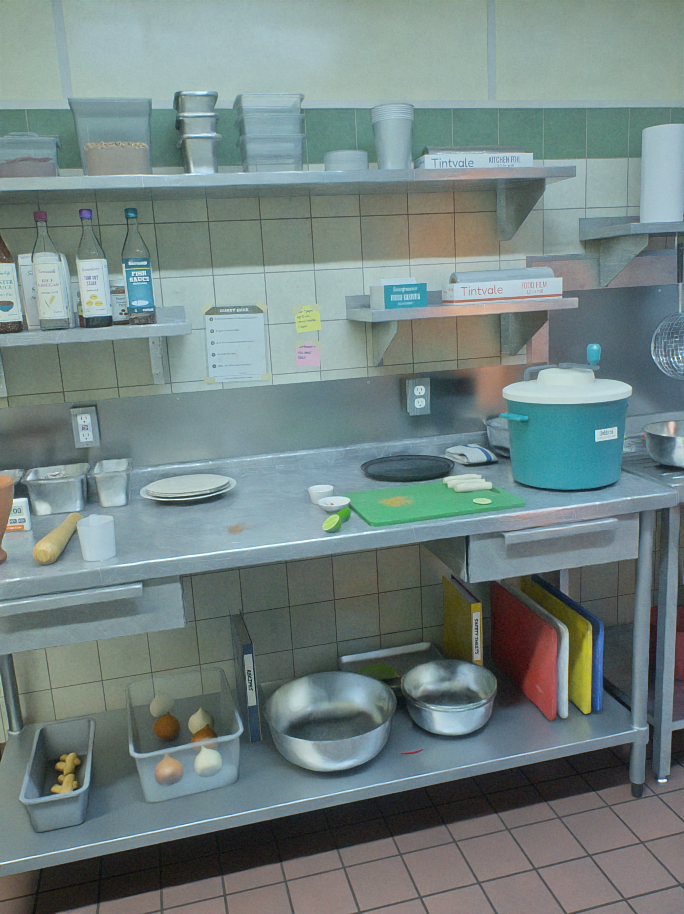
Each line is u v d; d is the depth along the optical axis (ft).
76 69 6.722
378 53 7.312
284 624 8.228
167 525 6.232
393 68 7.372
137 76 6.850
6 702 7.403
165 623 5.581
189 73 6.947
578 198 8.090
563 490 6.596
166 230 7.162
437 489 6.704
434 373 8.078
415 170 6.690
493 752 6.742
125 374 7.326
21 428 7.189
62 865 6.698
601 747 6.888
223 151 7.147
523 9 7.563
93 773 6.765
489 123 7.703
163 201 7.106
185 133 6.372
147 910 6.153
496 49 7.575
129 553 5.599
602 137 8.022
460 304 7.149
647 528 6.536
